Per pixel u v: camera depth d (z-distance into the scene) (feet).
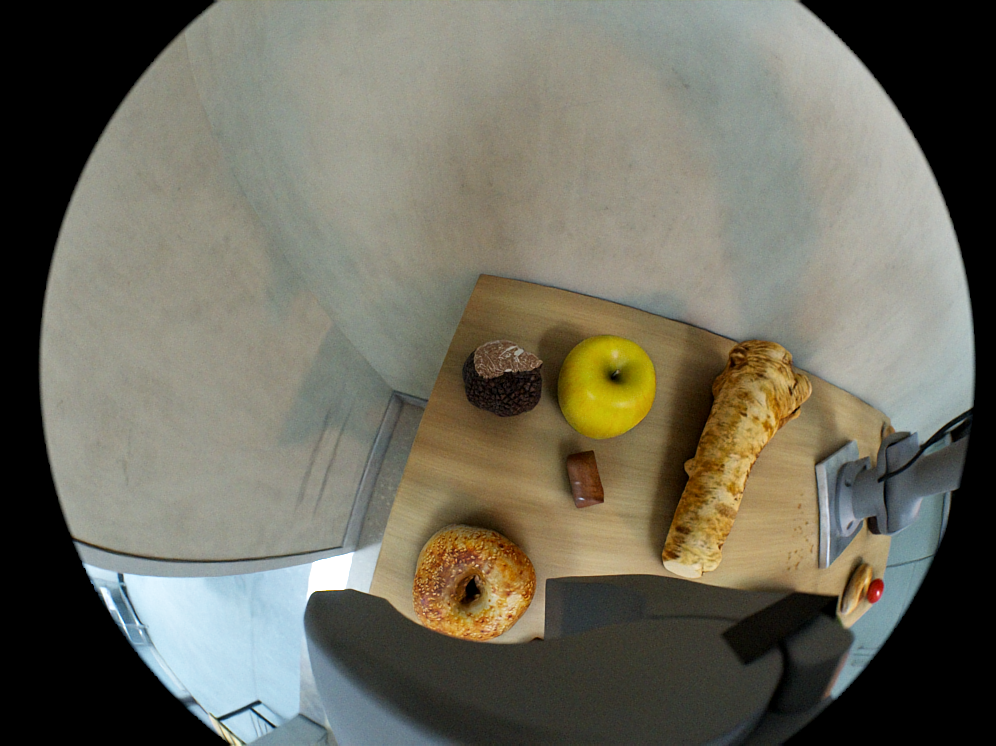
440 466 0.708
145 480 0.418
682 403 0.778
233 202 0.738
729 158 0.404
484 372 0.651
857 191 0.204
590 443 0.734
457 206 0.800
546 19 0.255
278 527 1.397
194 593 1.534
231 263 0.866
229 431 1.021
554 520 0.647
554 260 0.914
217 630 1.328
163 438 0.572
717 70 0.229
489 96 0.462
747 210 0.494
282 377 1.420
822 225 0.373
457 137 0.581
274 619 1.850
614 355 0.628
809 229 0.414
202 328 0.785
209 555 0.722
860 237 0.291
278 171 0.691
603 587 0.234
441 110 0.509
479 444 0.735
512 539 0.627
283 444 1.483
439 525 0.640
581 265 0.899
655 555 0.588
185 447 0.709
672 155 0.472
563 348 0.860
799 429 0.712
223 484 0.951
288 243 1.104
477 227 0.864
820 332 0.667
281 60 0.270
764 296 0.697
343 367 2.065
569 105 0.447
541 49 0.329
